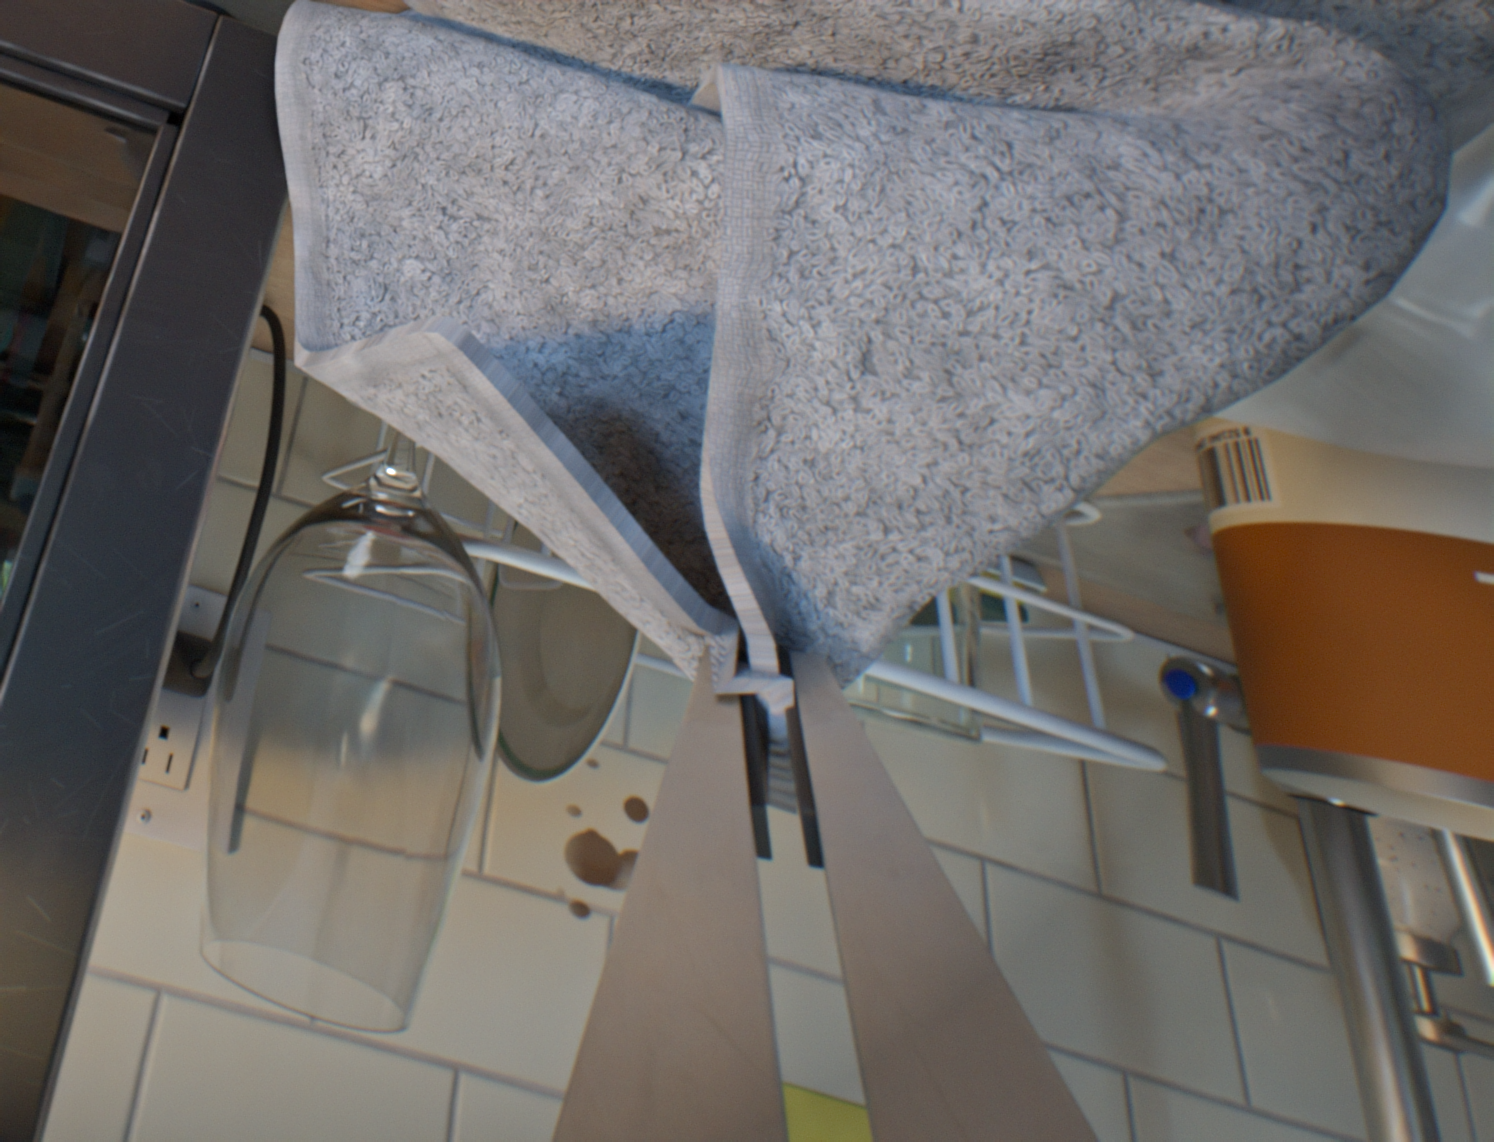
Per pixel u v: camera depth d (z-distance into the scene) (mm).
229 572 557
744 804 136
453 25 245
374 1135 473
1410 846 579
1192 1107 561
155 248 229
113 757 188
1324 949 613
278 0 287
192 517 208
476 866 526
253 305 229
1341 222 137
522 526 537
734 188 161
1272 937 609
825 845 128
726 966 115
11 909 176
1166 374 141
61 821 182
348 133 231
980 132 153
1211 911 606
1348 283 137
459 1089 487
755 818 139
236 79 251
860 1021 107
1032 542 545
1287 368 140
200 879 497
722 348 163
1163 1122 555
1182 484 427
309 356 213
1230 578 329
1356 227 137
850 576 162
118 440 211
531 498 177
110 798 185
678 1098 103
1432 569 290
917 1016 107
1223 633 613
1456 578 287
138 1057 465
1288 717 301
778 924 548
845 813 133
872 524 158
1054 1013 563
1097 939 585
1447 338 216
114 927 481
